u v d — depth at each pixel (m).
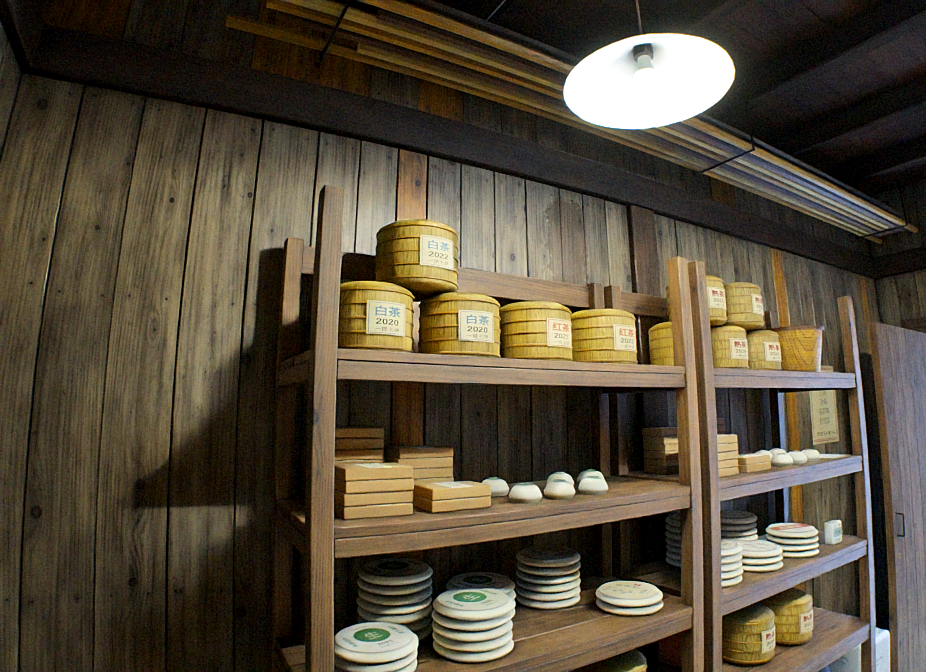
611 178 2.101
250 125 1.462
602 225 2.072
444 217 1.728
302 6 1.307
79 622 1.064
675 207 2.274
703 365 1.557
